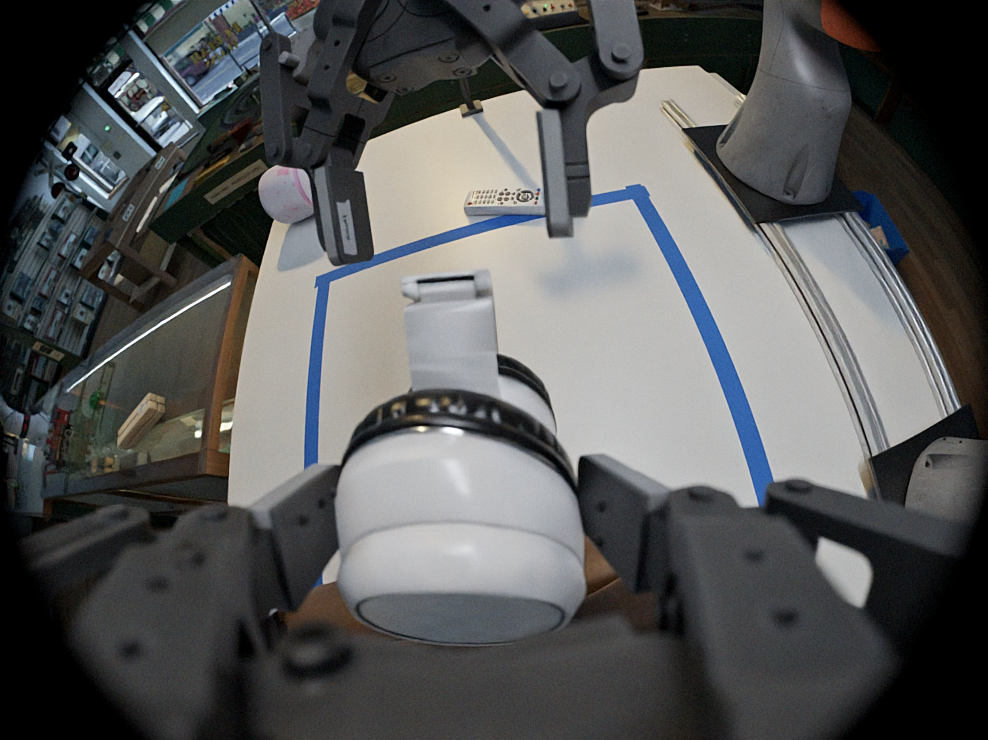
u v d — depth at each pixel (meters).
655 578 0.054
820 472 0.345
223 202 1.579
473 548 0.064
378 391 0.538
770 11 0.267
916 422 0.315
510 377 0.133
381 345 0.568
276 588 0.050
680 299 0.478
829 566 0.300
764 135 0.405
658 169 0.580
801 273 0.414
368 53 0.085
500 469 0.074
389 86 0.098
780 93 0.337
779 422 0.383
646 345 0.466
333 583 0.335
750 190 0.478
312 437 0.537
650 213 0.545
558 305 0.520
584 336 0.493
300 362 0.601
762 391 0.403
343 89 0.092
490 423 0.082
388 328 0.578
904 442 0.289
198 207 1.543
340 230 0.115
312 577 0.063
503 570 0.063
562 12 1.098
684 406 0.425
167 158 2.445
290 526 0.057
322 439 0.531
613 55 0.069
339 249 0.116
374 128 1.464
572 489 0.092
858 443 0.340
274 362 0.620
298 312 0.651
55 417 0.677
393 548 0.065
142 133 3.604
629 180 0.583
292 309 0.660
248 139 1.463
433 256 0.614
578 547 0.081
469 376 0.107
